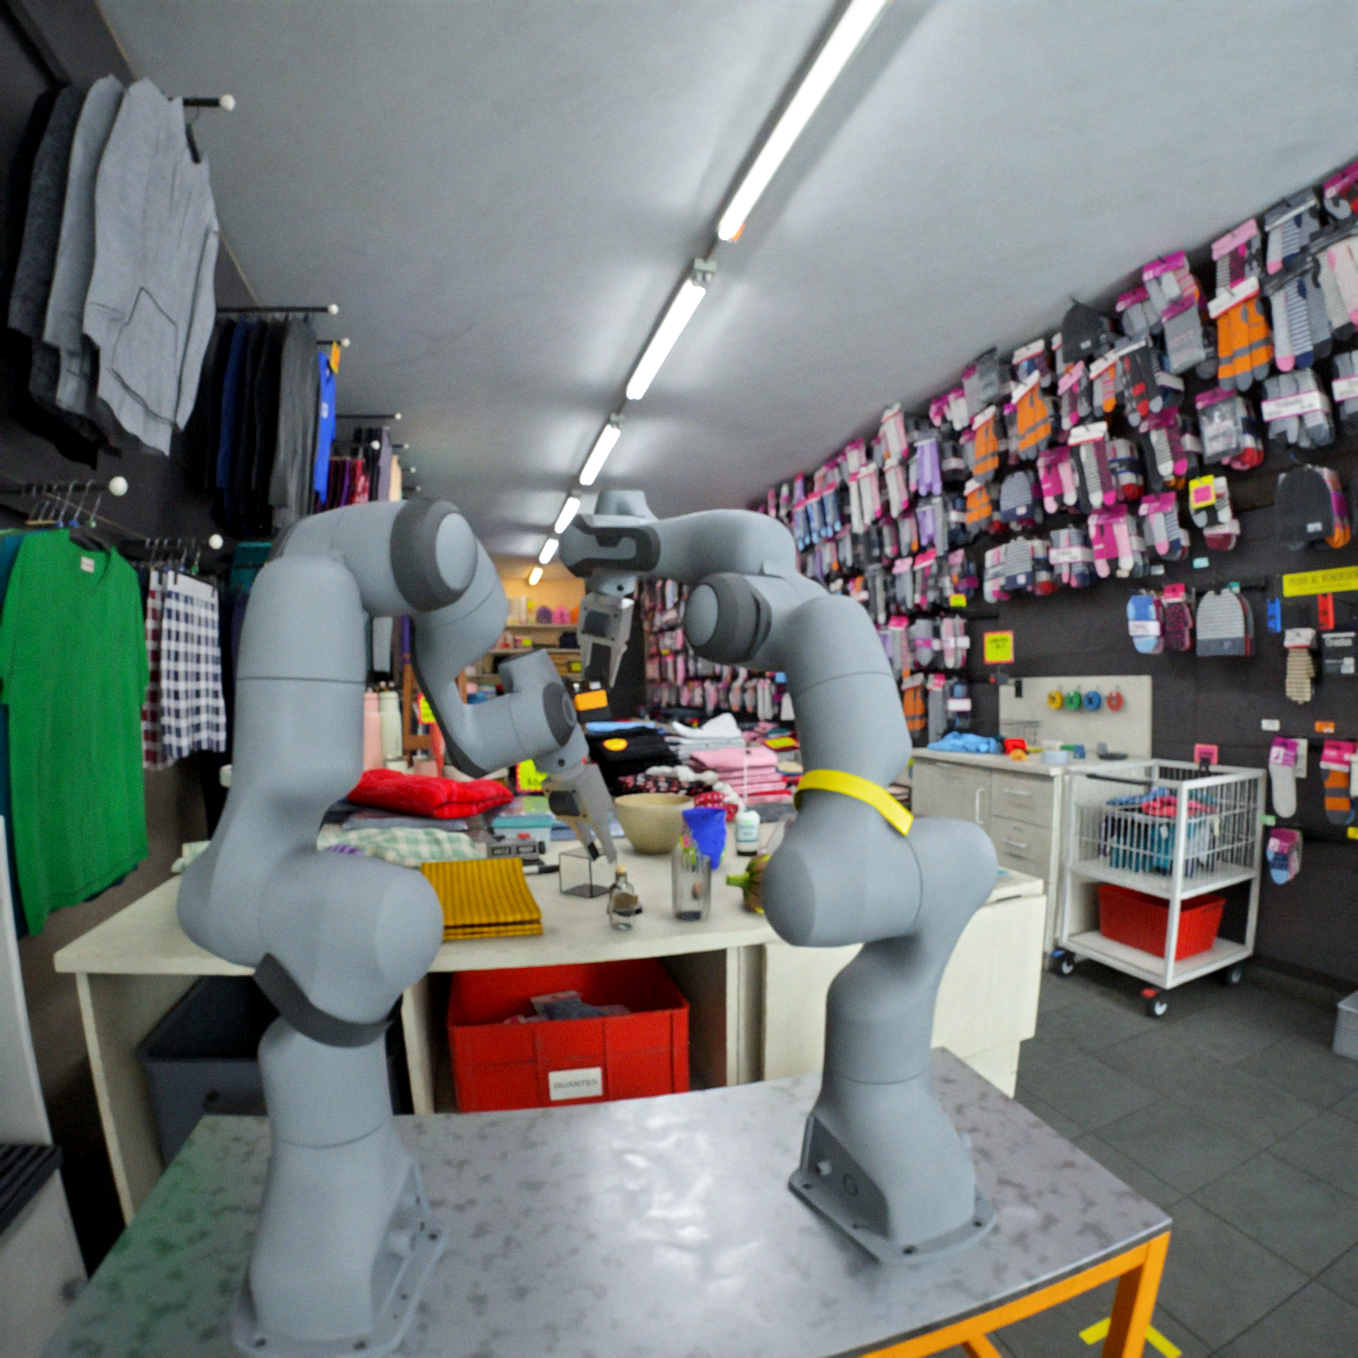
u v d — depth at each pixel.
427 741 4.706
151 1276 0.444
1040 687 3.300
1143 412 2.332
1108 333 2.581
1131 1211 0.544
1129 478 2.600
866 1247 0.539
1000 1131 0.710
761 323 3.064
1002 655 3.383
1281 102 1.413
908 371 3.533
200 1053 1.101
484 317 2.912
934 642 3.900
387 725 2.566
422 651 0.804
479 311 2.854
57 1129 1.135
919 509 4.008
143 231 1.047
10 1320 0.579
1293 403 1.854
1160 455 2.385
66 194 0.891
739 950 1.117
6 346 0.906
